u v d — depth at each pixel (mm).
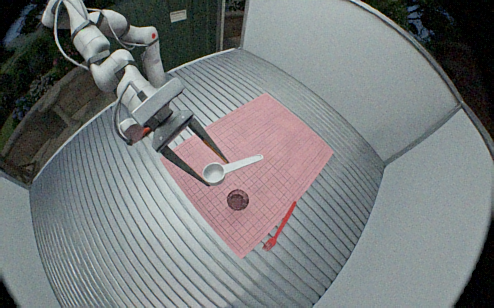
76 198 412
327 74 669
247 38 887
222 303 342
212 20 1572
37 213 313
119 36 335
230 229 452
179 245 415
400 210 332
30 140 994
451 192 127
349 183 563
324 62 634
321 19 469
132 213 436
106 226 397
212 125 617
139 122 183
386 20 232
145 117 187
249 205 491
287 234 459
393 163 559
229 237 440
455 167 133
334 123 714
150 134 577
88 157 498
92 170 477
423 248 147
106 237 380
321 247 441
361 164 617
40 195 358
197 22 1473
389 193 460
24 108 817
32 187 355
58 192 399
